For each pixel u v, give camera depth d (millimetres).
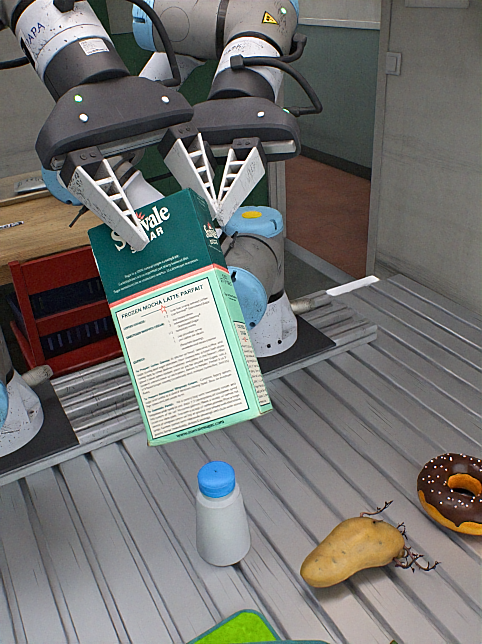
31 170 2889
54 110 414
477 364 914
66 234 1902
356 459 754
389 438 786
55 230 1938
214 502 597
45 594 613
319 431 804
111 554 651
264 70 540
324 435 796
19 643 582
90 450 793
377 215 2676
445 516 636
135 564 638
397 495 700
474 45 1980
